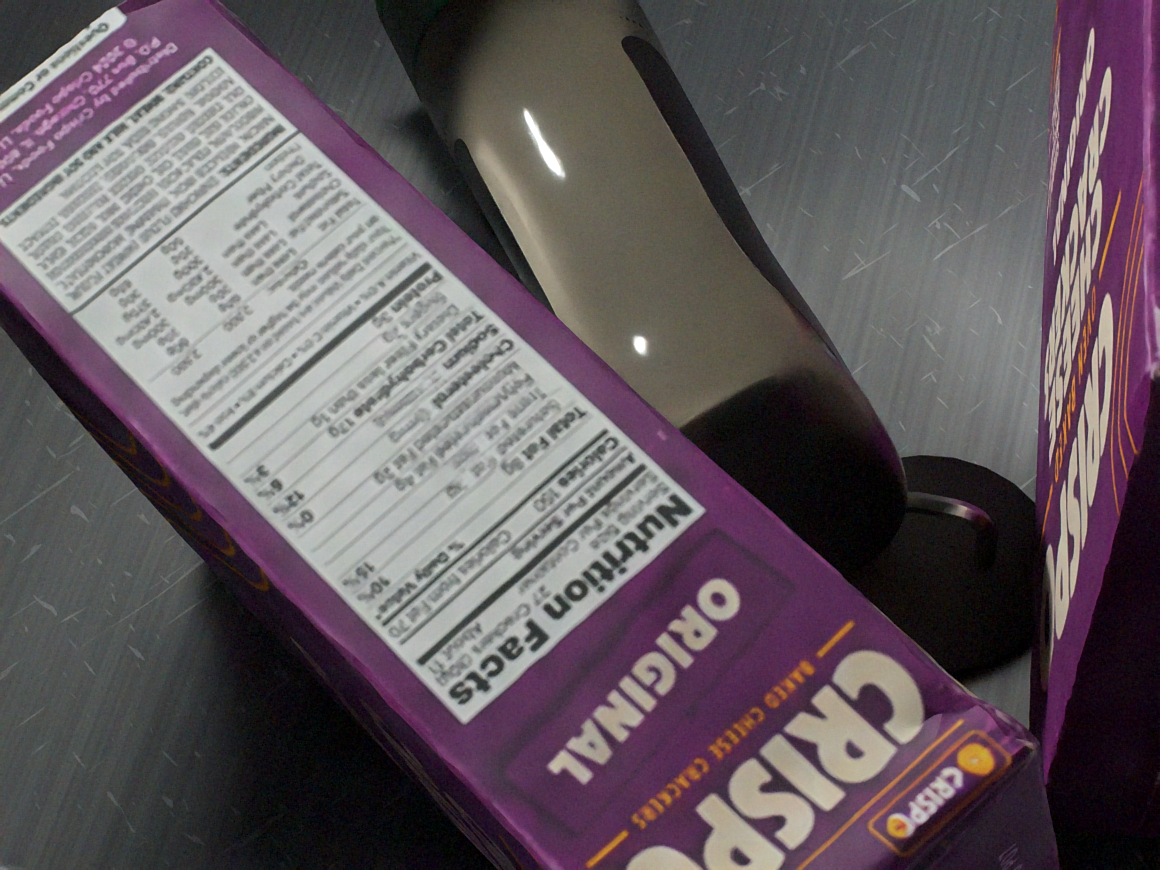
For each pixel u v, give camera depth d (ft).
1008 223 2.199
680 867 1.342
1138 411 1.503
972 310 2.154
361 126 2.278
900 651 1.368
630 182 1.900
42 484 2.097
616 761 1.372
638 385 1.795
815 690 1.373
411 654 1.413
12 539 2.072
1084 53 1.860
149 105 1.596
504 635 1.408
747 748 1.367
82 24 2.350
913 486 2.045
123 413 1.510
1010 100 2.267
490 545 1.431
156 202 1.565
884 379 2.122
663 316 1.810
